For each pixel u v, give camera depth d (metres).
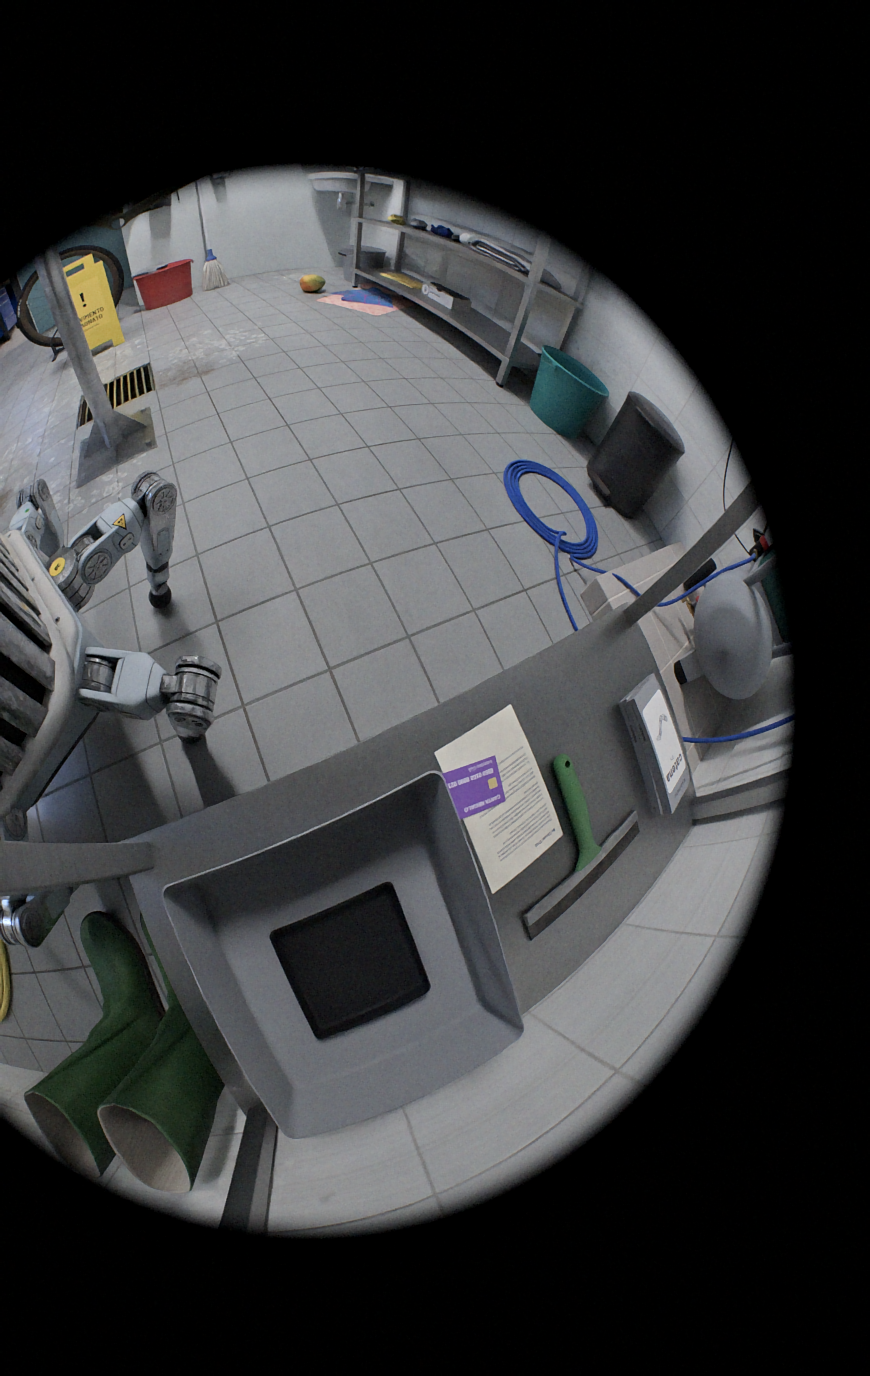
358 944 0.360
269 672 0.662
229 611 0.695
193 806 0.600
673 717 0.431
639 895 0.355
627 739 0.423
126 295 1.566
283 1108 0.249
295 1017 0.338
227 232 1.071
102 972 0.458
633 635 0.471
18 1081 0.330
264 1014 0.338
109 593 0.712
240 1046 0.264
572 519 0.790
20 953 0.499
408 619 0.690
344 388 0.913
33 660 0.303
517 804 0.404
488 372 1.015
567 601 0.712
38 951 0.507
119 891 0.556
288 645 0.676
